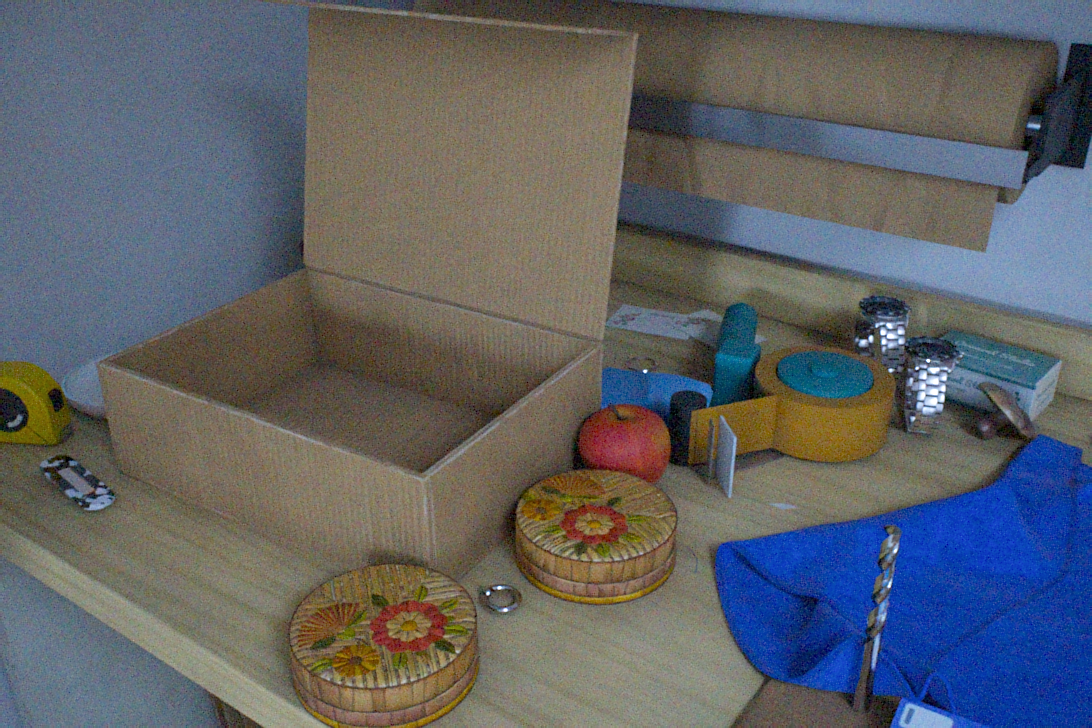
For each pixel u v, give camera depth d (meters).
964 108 0.779
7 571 0.919
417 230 0.861
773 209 0.892
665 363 0.978
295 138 1.144
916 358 0.834
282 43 1.096
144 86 0.980
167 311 1.068
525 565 0.694
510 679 0.615
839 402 0.804
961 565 0.697
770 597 0.676
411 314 0.888
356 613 0.612
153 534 0.745
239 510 0.748
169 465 0.774
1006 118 0.763
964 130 0.781
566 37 0.752
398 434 0.858
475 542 0.702
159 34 0.979
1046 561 0.697
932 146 0.788
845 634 0.608
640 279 1.141
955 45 0.800
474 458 0.674
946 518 0.709
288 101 1.122
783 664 0.615
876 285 0.988
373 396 0.916
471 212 0.829
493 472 0.700
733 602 0.671
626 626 0.656
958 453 0.835
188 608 0.674
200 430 0.735
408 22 0.820
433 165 0.838
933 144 0.787
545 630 0.653
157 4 0.969
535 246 0.805
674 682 0.612
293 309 0.931
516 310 0.828
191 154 1.042
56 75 0.909
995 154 0.764
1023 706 0.585
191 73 1.017
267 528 0.738
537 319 0.819
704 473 0.807
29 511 0.771
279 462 0.700
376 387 0.931
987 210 0.789
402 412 0.891
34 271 0.941
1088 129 0.861
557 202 0.787
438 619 0.607
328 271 0.925
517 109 0.787
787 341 1.019
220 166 1.074
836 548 0.693
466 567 0.699
